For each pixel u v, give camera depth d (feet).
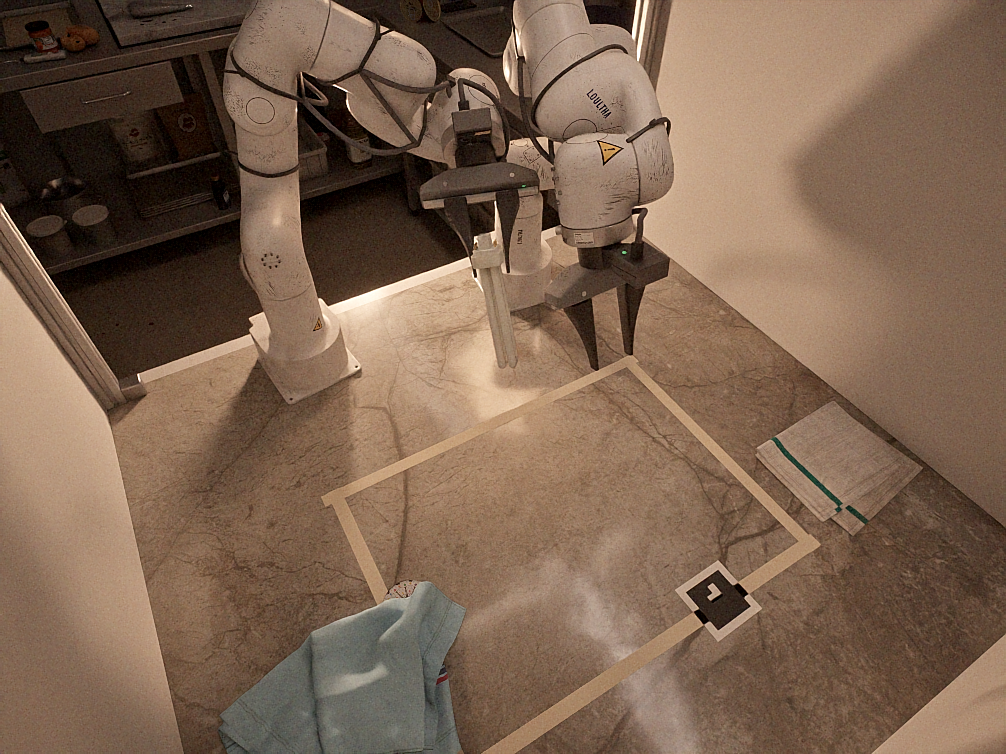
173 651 2.401
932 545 2.716
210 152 9.183
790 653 2.411
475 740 2.207
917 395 2.907
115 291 8.189
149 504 2.829
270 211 2.755
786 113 2.945
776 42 2.852
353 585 2.583
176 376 3.348
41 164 8.509
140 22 6.721
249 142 2.787
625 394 3.283
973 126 2.298
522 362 3.432
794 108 2.899
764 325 3.574
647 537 2.736
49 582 1.720
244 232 2.721
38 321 2.665
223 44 6.825
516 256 3.537
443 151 2.513
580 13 2.253
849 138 2.726
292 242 2.761
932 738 1.642
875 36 2.475
